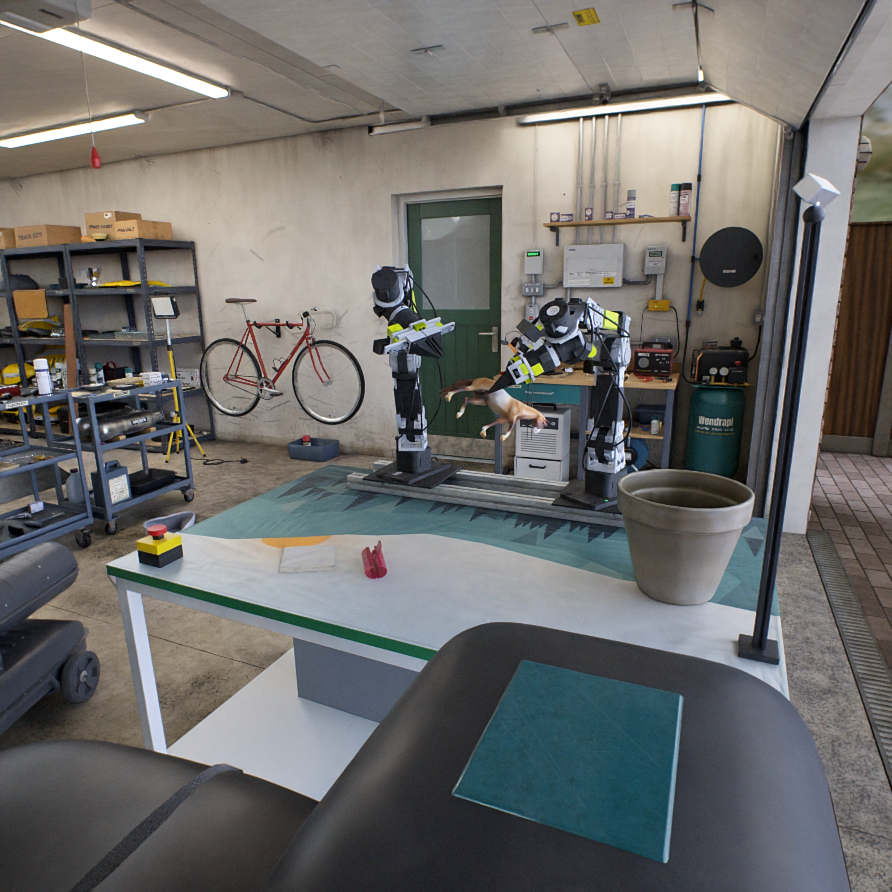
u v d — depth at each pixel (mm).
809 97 2485
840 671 2211
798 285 857
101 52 2879
